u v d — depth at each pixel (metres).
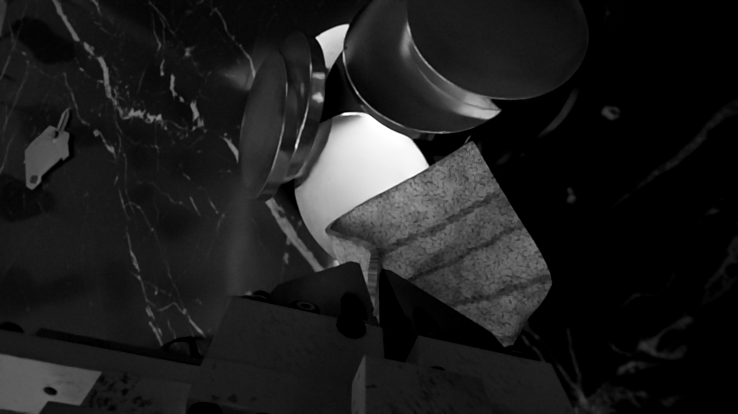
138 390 0.086
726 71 0.193
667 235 0.192
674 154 0.197
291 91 0.231
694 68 0.199
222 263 0.328
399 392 0.082
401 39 0.223
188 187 0.366
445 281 0.233
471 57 0.209
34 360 0.087
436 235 0.220
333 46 0.288
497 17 0.217
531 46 0.212
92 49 0.503
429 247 0.224
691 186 0.191
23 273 0.482
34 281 0.466
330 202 0.254
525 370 0.114
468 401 0.085
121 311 0.379
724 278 0.180
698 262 0.185
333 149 0.241
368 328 0.110
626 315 0.194
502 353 0.117
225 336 0.094
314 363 0.095
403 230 0.227
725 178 0.186
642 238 0.197
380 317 0.160
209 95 0.376
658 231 0.194
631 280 0.196
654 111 0.204
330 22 0.321
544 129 0.228
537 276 0.211
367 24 0.225
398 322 0.135
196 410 0.081
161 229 0.374
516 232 0.219
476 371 0.108
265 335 0.098
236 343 0.094
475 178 0.212
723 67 0.194
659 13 0.211
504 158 0.236
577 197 0.214
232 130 0.352
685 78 0.200
